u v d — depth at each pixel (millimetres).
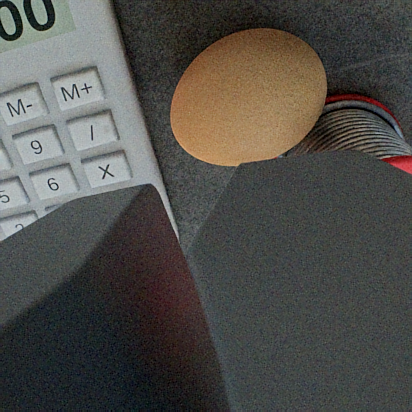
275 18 172
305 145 184
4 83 158
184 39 174
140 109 178
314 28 176
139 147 180
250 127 148
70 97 162
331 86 189
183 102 156
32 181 180
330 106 186
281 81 142
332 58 183
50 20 147
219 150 157
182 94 156
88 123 169
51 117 168
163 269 63
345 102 186
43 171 180
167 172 204
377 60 185
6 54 152
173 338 62
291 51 145
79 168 182
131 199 58
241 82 143
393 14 174
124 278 51
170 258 67
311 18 173
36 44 152
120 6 165
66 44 153
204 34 174
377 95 193
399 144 163
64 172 180
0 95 159
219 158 161
